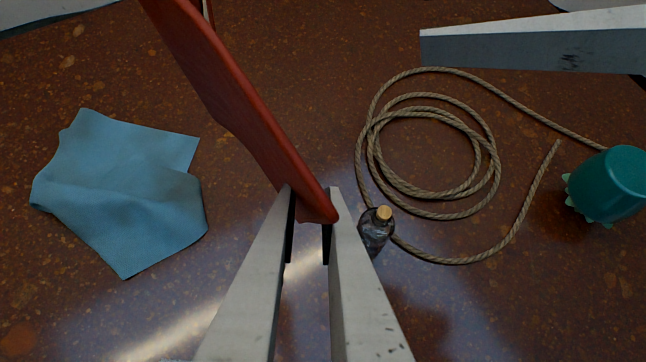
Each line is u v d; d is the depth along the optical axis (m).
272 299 0.100
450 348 0.473
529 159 0.595
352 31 0.675
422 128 0.603
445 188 0.563
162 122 0.571
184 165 0.543
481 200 0.559
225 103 0.210
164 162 0.542
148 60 0.615
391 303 0.490
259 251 0.120
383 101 0.618
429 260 0.517
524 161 0.592
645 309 0.512
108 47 0.620
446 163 0.580
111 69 0.603
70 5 0.633
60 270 0.475
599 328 0.497
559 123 0.628
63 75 0.592
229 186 0.538
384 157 0.576
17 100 0.568
